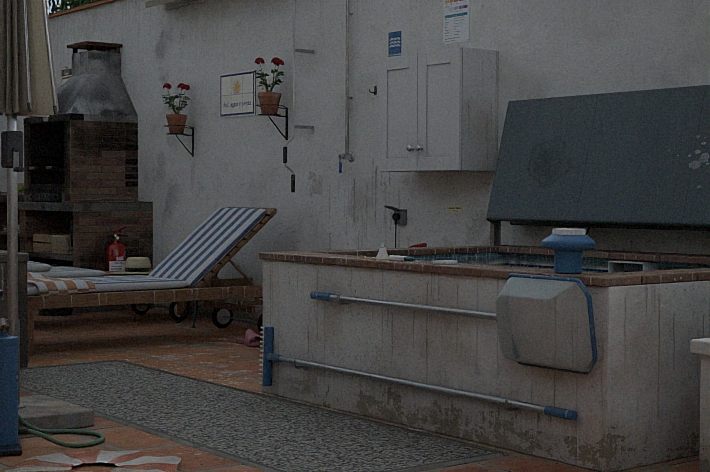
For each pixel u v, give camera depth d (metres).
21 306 6.205
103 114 9.417
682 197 5.237
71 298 6.800
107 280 7.202
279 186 8.054
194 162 8.919
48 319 8.602
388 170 6.725
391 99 6.707
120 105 9.578
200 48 8.825
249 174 8.339
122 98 9.643
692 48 5.453
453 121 6.301
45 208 9.445
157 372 6.054
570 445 4.041
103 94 9.568
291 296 5.305
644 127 5.489
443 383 4.533
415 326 4.654
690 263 5.240
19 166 4.611
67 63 10.601
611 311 3.910
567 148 5.828
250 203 8.335
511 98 6.351
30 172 9.878
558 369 4.055
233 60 8.476
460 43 6.651
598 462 3.946
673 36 5.534
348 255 5.207
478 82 6.337
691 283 4.150
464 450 4.243
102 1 9.988
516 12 6.312
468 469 3.972
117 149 9.496
